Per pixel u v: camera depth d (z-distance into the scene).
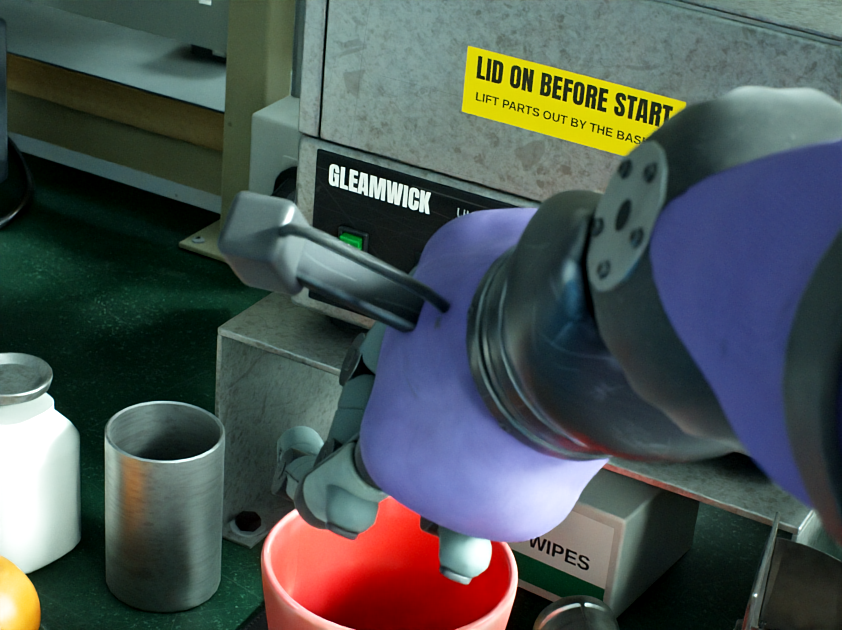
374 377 0.561
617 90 0.763
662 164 0.367
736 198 0.330
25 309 1.142
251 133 1.127
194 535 0.864
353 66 0.823
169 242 1.242
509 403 0.456
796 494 0.318
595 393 0.416
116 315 1.144
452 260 0.501
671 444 0.428
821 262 0.288
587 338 0.404
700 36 0.736
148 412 0.886
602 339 0.404
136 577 0.870
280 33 1.181
